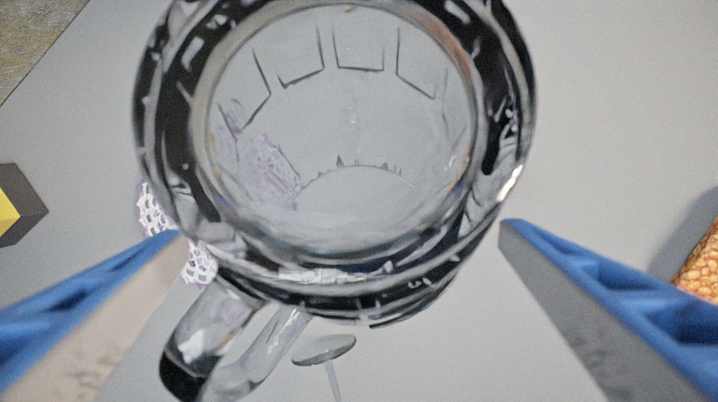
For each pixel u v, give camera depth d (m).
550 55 0.349
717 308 0.062
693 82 0.327
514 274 0.379
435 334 0.405
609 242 0.356
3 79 0.474
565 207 0.361
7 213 0.465
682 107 0.331
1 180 0.482
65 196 0.497
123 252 0.089
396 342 0.416
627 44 0.335
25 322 0.063
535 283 0.085
